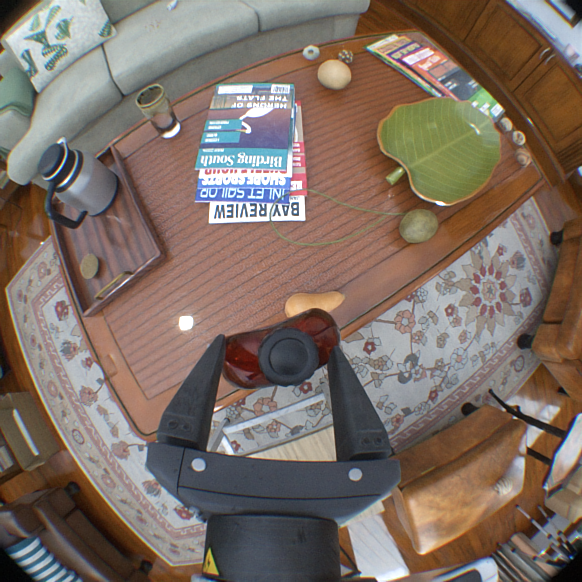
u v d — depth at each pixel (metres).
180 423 0.111
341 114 0.639
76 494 0.967
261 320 0.590
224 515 0.076
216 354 0.156
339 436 0.135
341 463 0.099
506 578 0.571
